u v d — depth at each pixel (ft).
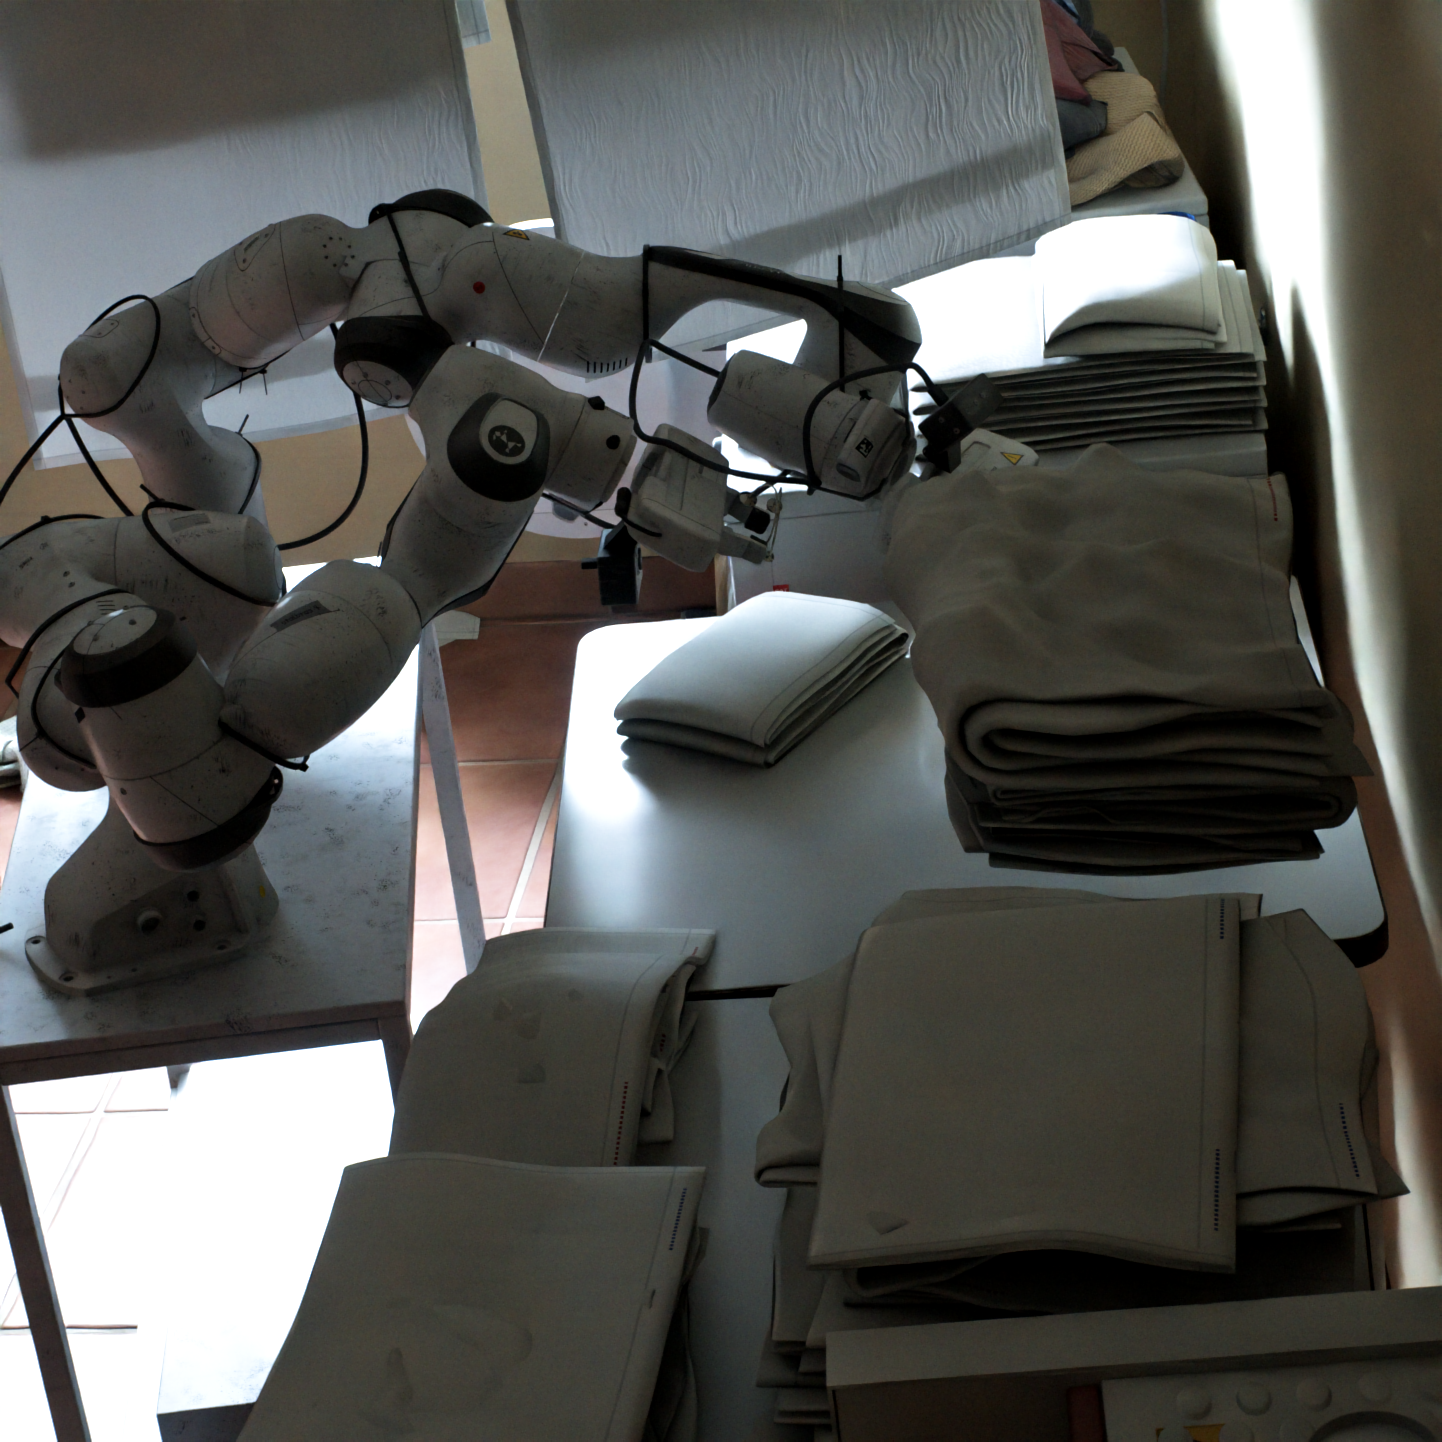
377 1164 9.230
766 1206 9.529
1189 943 8.743
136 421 11.975
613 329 11.149
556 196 12.504
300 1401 8.466
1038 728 9.516
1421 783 10.246
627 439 10.589
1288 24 12.103
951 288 13.084
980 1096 8.333
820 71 12.148
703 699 11.639
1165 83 16.365
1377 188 10.032
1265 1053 8.421
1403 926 11.044
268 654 9.567
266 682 9.530
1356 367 10.965
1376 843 11.621
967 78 12.074
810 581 12.652
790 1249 8.655
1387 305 10.042
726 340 12.648
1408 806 10.622
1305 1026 8.537
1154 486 10.274
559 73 12.304
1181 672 9.709
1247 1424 7.496
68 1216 14.187
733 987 10.474
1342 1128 8.231
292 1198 12.664
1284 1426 7.459
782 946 10.639
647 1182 9.110
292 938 10.953
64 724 9.741
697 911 10.862
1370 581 11.107
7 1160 10.763
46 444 13.302
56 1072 10.643
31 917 11.231
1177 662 9.729
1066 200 12.221
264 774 9.688
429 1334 8.647
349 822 11.539
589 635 12.532
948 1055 8.491
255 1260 12.369
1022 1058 8.442
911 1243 7.933
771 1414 8.500
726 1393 8.876
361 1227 9.041
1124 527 10.166
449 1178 9.140
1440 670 9.591
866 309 11.142
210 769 9.574
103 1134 14.662
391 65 12.417
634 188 12.452
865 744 11.647
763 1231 9.435
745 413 11.001
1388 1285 12.458
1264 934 8.850
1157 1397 7.601
